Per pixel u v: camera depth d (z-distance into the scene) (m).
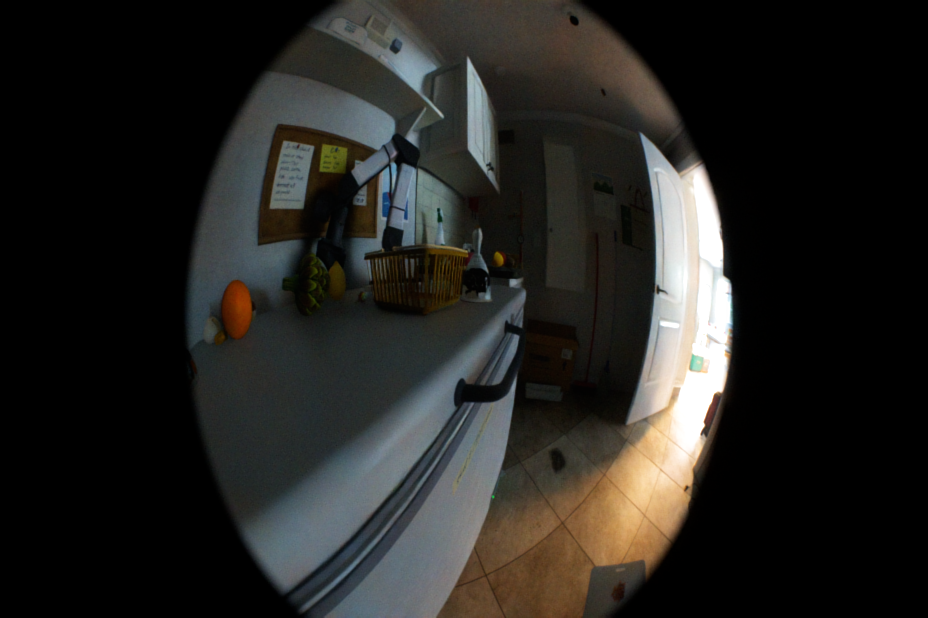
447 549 0.199
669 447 0.477
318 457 0.054
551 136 1.330
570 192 1.279
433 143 0.876
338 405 0.088
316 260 0.263
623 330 1.331
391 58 0.490
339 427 0.074
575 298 1.574
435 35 0.545
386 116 0.639
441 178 1.149
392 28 0.357
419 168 0.950
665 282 0.683
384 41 0.360
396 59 0.520
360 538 0.053
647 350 0.819
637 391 0.890
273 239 0.323
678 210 0.475
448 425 0.139
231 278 0.185
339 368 0.125
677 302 0.662
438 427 0.127
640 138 0.485
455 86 0.728
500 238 1.845
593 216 1.324
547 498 0.714
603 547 0.317
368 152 0.612
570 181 1.253
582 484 0.711
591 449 0.915
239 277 0.219
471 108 0.773
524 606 0.247
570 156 1.185
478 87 0.822
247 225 0.214
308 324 0.223
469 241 1.761
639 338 1.222
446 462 0.152
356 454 0.066
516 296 0.498
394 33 0.365
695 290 0.578
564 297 1.631
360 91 0.425
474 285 0.375
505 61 0.765
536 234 1.645
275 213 0.310
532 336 1.652
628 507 0.405
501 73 0.889
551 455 0.975
